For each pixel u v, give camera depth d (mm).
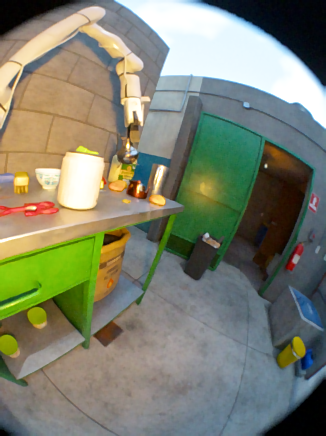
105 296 919
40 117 444
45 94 383
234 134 1354
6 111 203
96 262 428
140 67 307
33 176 579
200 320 1132
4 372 210
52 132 538
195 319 1137
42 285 286
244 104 1157
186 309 1237
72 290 577
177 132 1921
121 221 393
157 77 771
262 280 2079
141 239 2331
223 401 391
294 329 624
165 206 647
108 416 326
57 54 248
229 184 1598
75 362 601
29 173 554
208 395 469
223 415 270
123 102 401
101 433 201
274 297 1454
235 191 1588
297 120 697
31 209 261
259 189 4187
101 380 543
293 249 1237
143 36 383
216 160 1577
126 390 513
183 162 1920
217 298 1455
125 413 363
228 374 607
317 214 896
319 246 905
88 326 581
